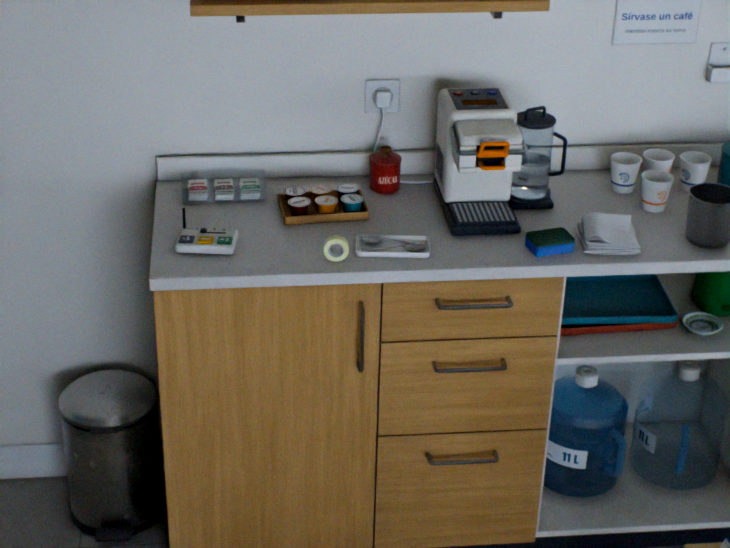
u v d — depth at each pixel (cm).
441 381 298.9
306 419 300.4
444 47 311.0
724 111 326.3
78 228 324.8
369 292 285.5
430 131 321.2
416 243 290.0
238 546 316.7
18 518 344.0
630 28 312.8
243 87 311.0
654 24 312.9
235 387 294.2
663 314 315.6
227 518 312.2
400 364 295.5
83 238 326.3
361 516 315.9
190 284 276.9
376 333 290.9
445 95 301.7
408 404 301.1
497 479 314.4
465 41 310.8
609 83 319.6
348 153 319.3
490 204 301.4
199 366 290.6
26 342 339.3
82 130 312.4
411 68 312.8
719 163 330.1
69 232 325.1
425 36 309.2
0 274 329.0
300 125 317.2
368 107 315.6
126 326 339.8
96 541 331.2
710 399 331.1
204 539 314.7
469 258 285.6
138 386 331.6
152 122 313.1
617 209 308.0
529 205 305.7
